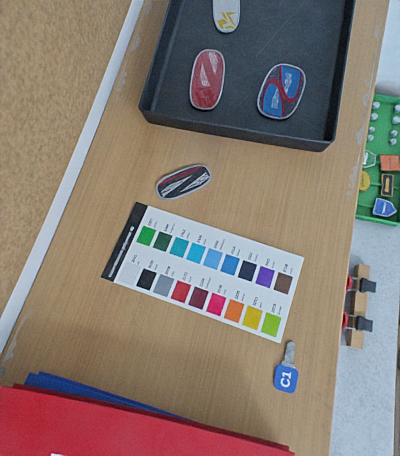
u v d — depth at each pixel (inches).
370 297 36.63
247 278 15.13
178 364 14.09
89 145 17.37
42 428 11.91
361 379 34.18
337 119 16.34
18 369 14.11
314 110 17.78
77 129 15.04
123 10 17.04
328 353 14.21
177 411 13.57
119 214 16.18
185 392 13.77
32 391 12.28
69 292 15.05
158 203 16.35
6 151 11.23
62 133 14.01
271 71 18.43
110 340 14.41
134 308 14.81
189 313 14.72
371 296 36.66
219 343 14.34
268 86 18.12
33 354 14.28
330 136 16.43
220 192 16.52
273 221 16.03
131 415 11.98
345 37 18.18
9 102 10.94
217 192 16.52
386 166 40.83
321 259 15.45
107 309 14.80
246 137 16.87
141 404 13.59
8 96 10.86
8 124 11.08
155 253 15.52
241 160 17.06
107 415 11.99
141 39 19.40
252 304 14.78
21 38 10.95
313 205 16.27
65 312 14.78
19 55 10.99
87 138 17.03
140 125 17.71
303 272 15.26
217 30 19.42
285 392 13.76
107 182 16.71
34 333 14.53
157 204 16.34
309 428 13.39
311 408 13.59
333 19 19.54
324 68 18.57
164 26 18.20
